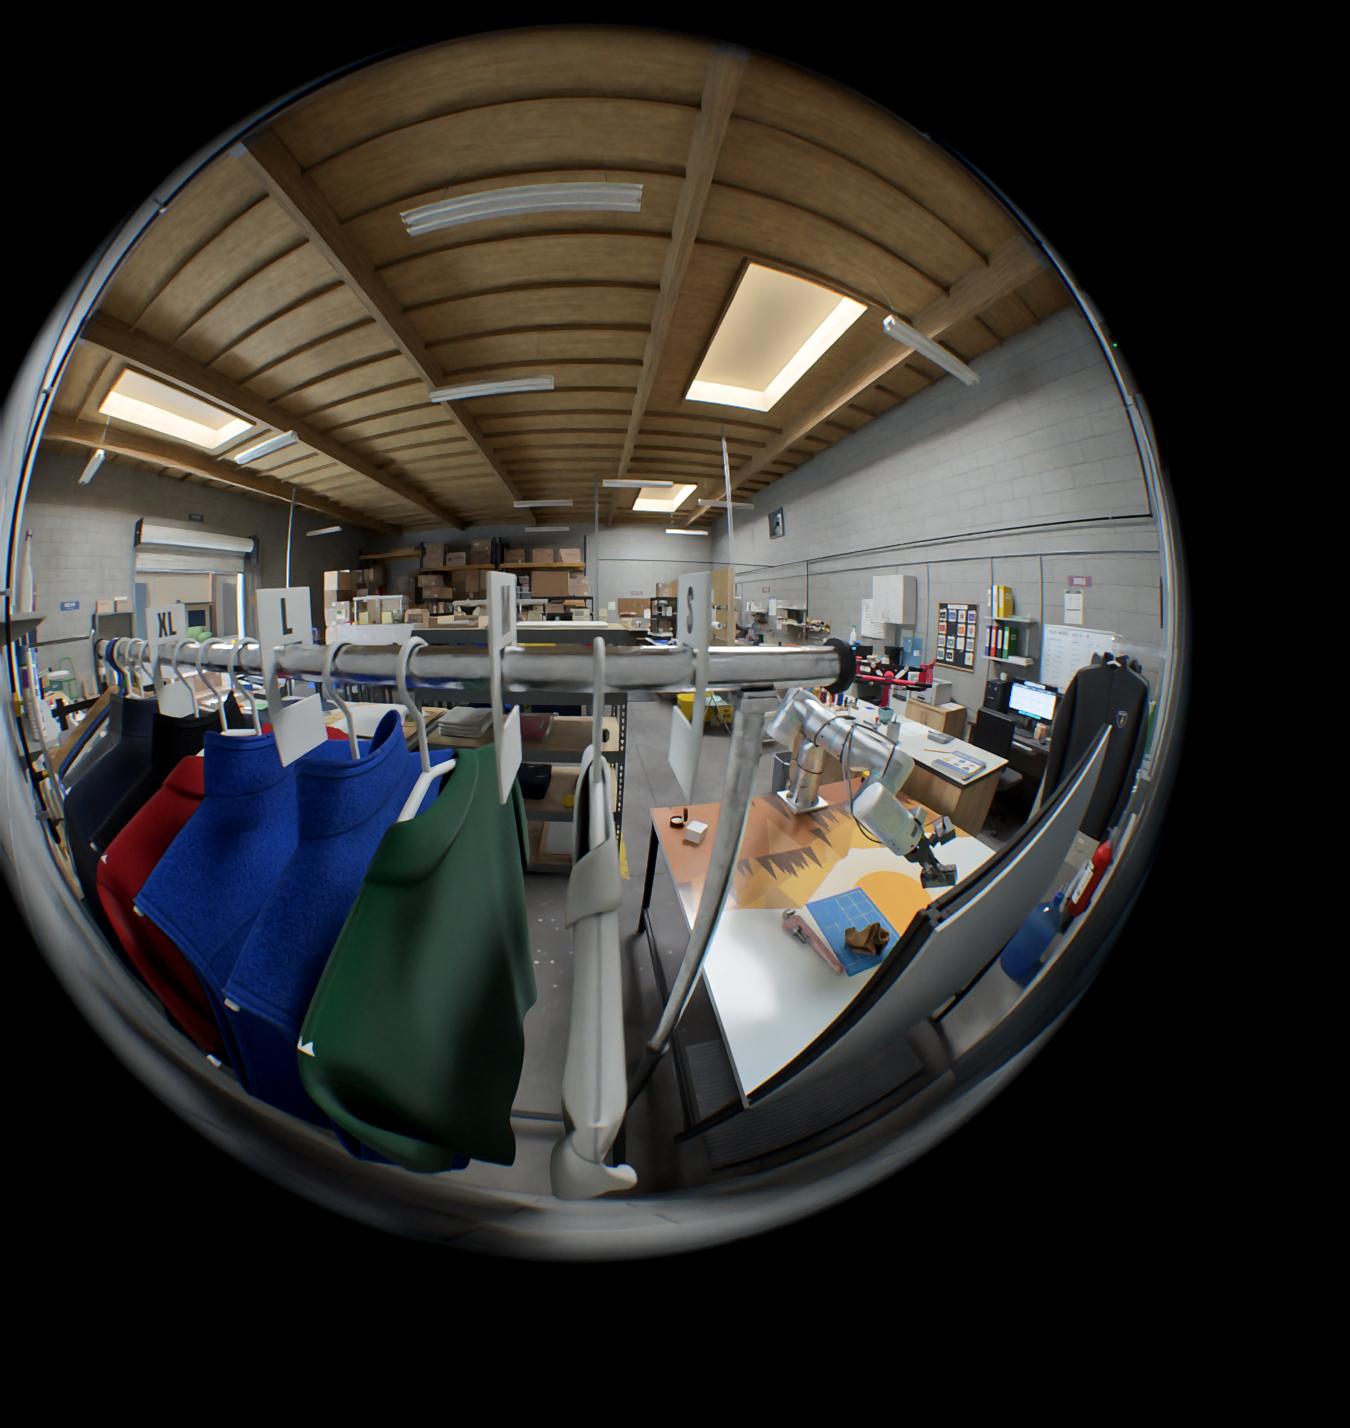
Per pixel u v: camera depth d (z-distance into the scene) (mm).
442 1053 145
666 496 9377
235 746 216
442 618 2057
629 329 2615
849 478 4129
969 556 2137
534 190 748
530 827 2278
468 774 318
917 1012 153
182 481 3525
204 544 4324
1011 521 1463
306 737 268
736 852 244
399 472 6344
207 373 1632
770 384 3532
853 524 4234
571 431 5063
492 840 399
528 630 1745
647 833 2331
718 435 4952
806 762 1206
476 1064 194
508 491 7330
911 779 1151
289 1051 109
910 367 1900
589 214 1258
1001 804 1351
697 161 584
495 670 214
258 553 5921
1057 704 984
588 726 2185
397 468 6116
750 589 8336
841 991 376
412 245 1350
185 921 99
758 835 1090
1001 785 1143
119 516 2222
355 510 8302
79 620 1596
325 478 5840
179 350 1101
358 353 2554
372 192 705
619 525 11136
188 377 1403
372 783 251
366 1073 66
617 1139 292
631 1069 639
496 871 412
